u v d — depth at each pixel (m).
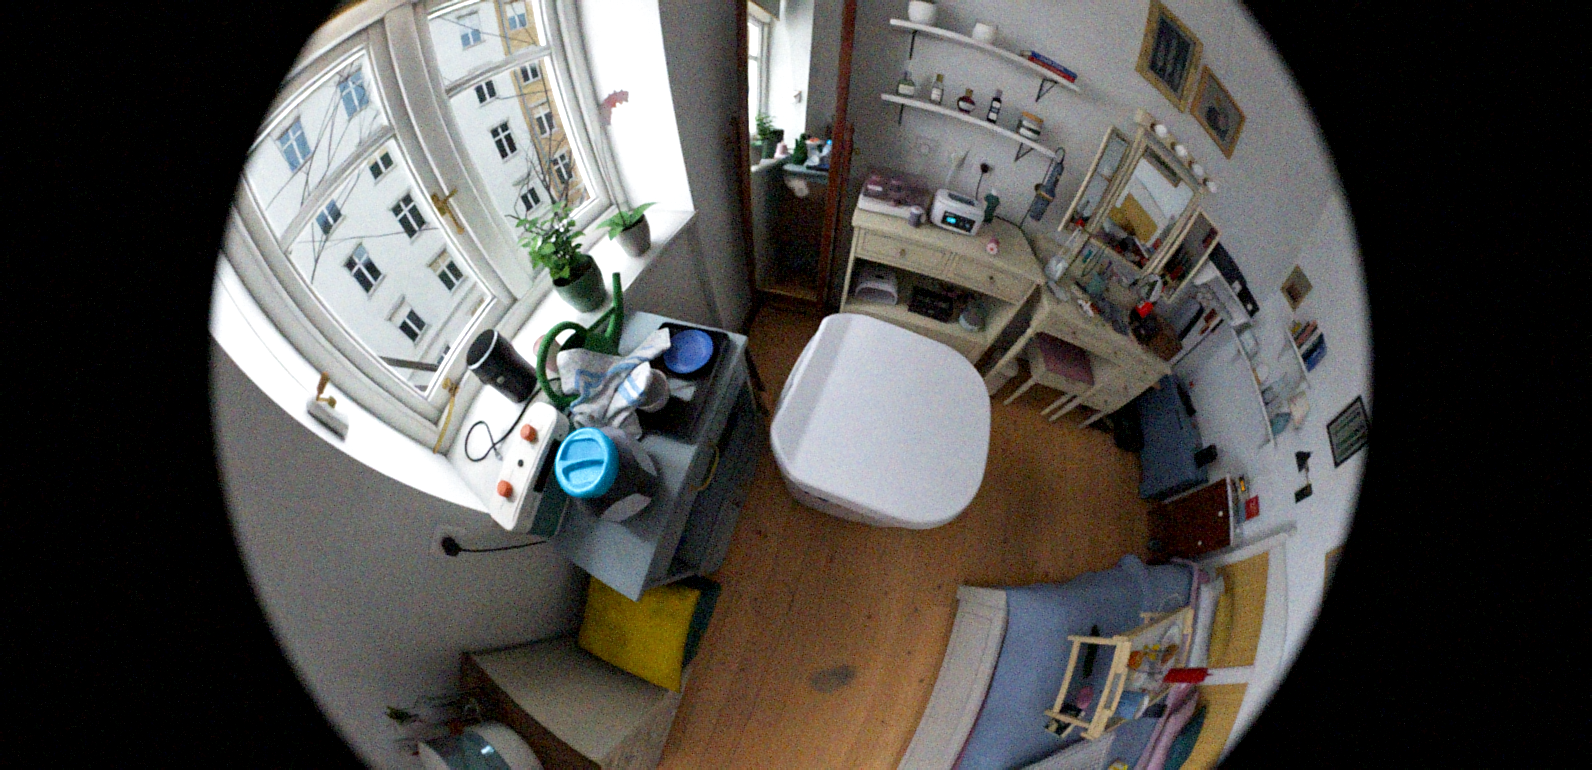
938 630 0.880
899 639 0.877
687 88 0.640
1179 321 0.699
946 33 0.451
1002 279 0.878
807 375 0.772
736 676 0.798
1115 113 0.396
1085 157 0.621
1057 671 0.348
